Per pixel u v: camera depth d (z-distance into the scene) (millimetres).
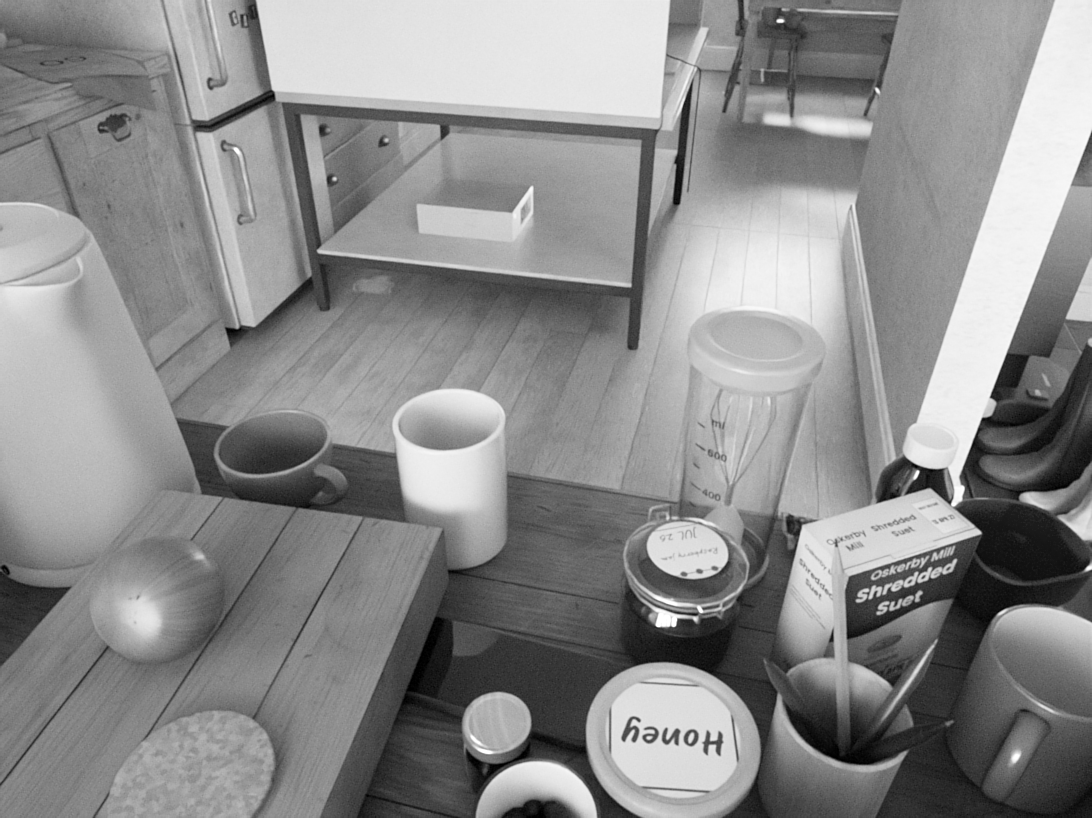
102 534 624
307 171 2556
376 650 498
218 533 581
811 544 507
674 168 4046
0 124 1677
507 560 664
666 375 2494
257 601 530
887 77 2898
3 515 599
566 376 2487
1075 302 2753
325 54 2295
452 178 3246
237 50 2331
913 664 440
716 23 5598
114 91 1925
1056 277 2057
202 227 2455
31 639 504
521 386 2442
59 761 438
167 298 2286
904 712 451
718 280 3028
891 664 562
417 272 2642
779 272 3085
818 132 4545
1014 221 1505
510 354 2592
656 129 2235
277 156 2607
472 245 2716
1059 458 1995
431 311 2824
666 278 3040
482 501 621
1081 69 1348
